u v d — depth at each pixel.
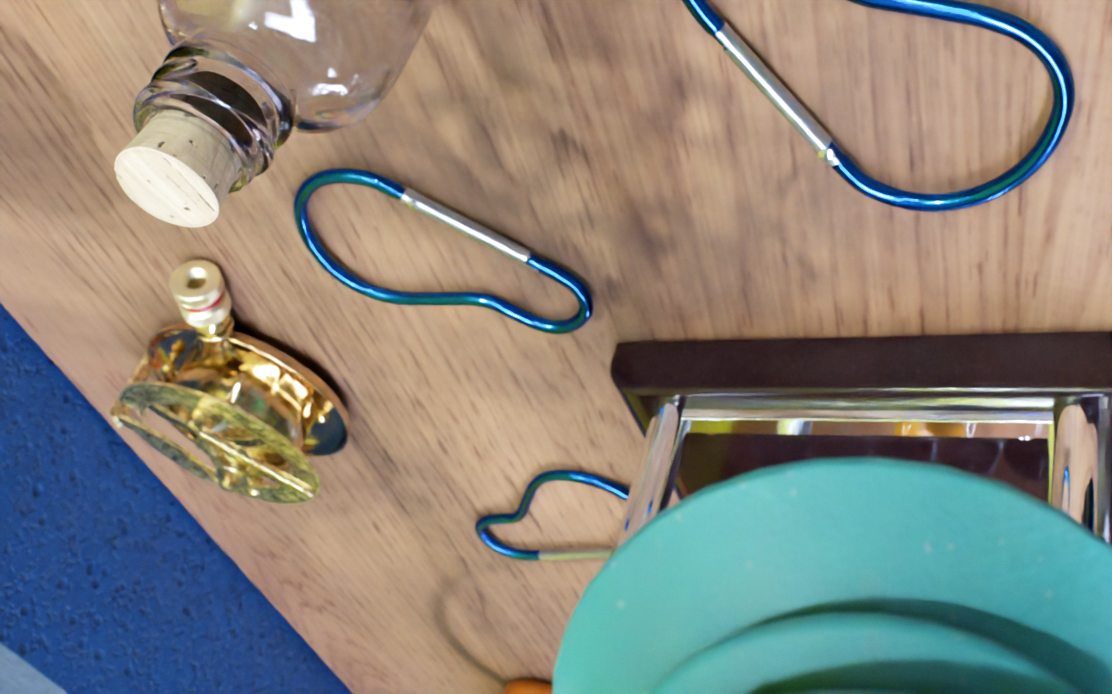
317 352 0.388
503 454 0.405
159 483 0.517
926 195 0.254
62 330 0.428
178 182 0.160
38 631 0.458
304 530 0.508
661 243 0.297
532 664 0.555
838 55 0.237
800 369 0.300
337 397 0.395
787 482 0.055
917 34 0.228
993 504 0.054
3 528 0.439
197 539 0.544
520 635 0.530
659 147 0.271
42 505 0.456
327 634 0.606
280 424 0.389
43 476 0.455
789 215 0.276
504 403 0.379
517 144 0.284
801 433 0.302
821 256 0.284
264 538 0.528
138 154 0.157
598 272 0.313
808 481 0.055
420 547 0.487
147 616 0.516
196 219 0.166
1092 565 0.053
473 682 0.599
